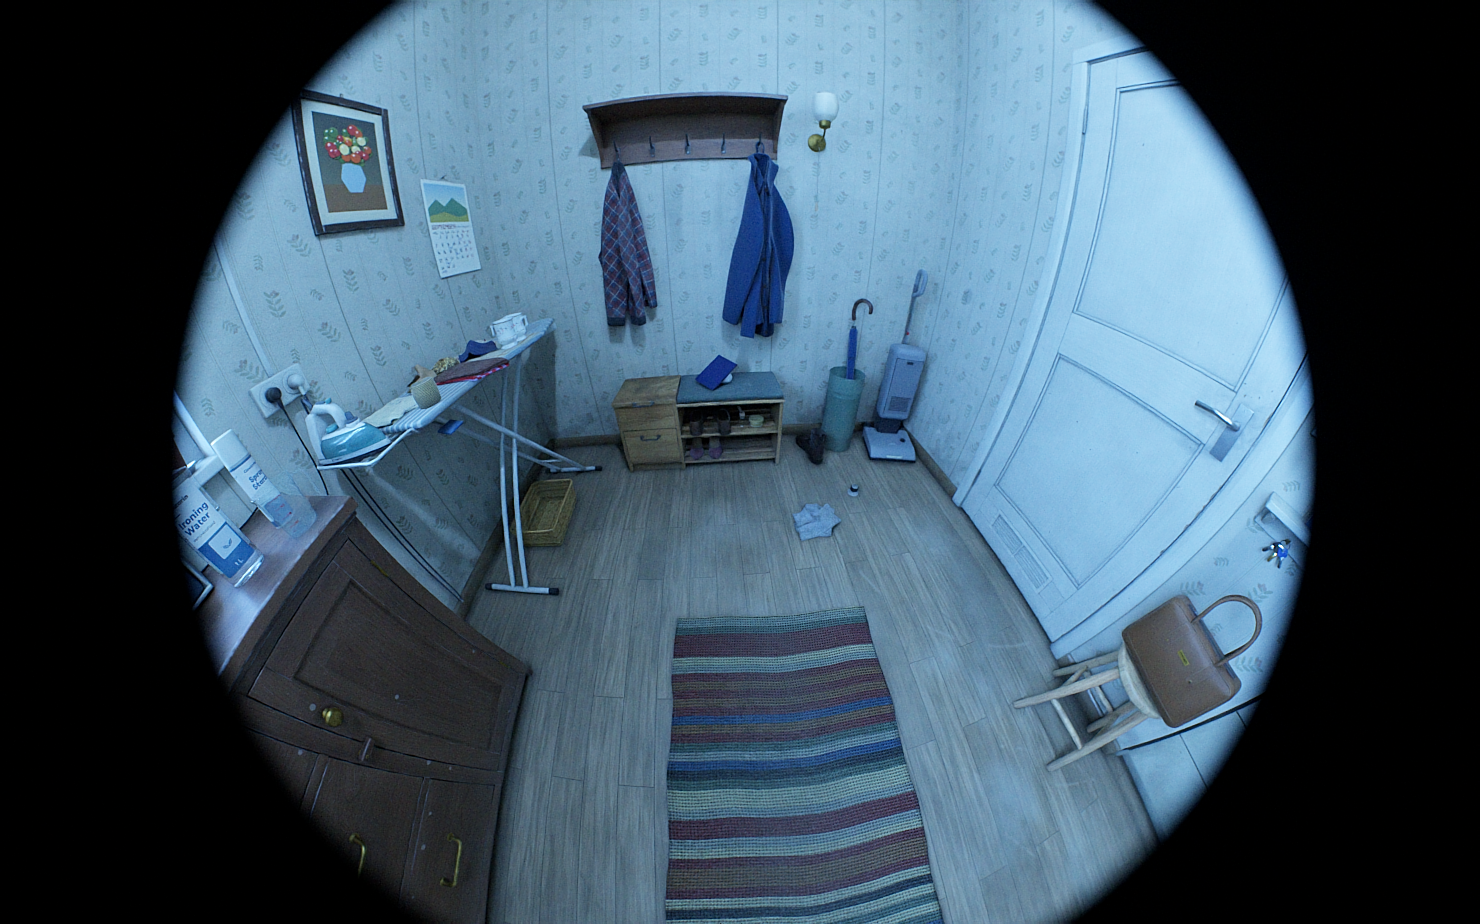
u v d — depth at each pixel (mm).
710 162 1078
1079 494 773
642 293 1387
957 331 1365
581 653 898
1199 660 201
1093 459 715
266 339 244
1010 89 559
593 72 730
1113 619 560
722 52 747
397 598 388
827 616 1034
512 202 1028
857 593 1112
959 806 468
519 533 1068
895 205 1225
